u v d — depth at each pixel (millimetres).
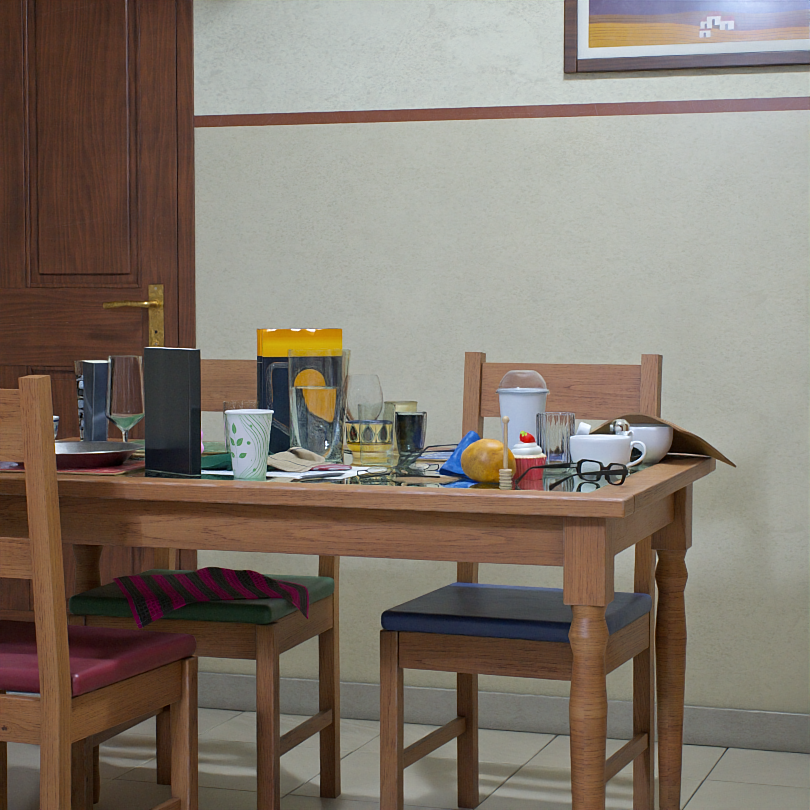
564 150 4581
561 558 3003
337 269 4779
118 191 4959
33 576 2968
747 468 4485
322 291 4795
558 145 4585
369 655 4809
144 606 3729
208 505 3188
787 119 4413
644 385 3848
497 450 3115
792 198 4419
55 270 5028
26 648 3232
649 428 3471
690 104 4481
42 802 3002
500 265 4646
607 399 3883
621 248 4551
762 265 4449
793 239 4423
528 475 3185
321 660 4063
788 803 4040
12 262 5063
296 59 4783
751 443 4479
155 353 3335
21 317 5064
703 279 4494
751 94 4435
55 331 5034
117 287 4974
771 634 4489
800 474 4448
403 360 4738
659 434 3475
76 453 3307
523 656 3527
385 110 4717
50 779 2995
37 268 5053
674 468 3388
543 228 4608
